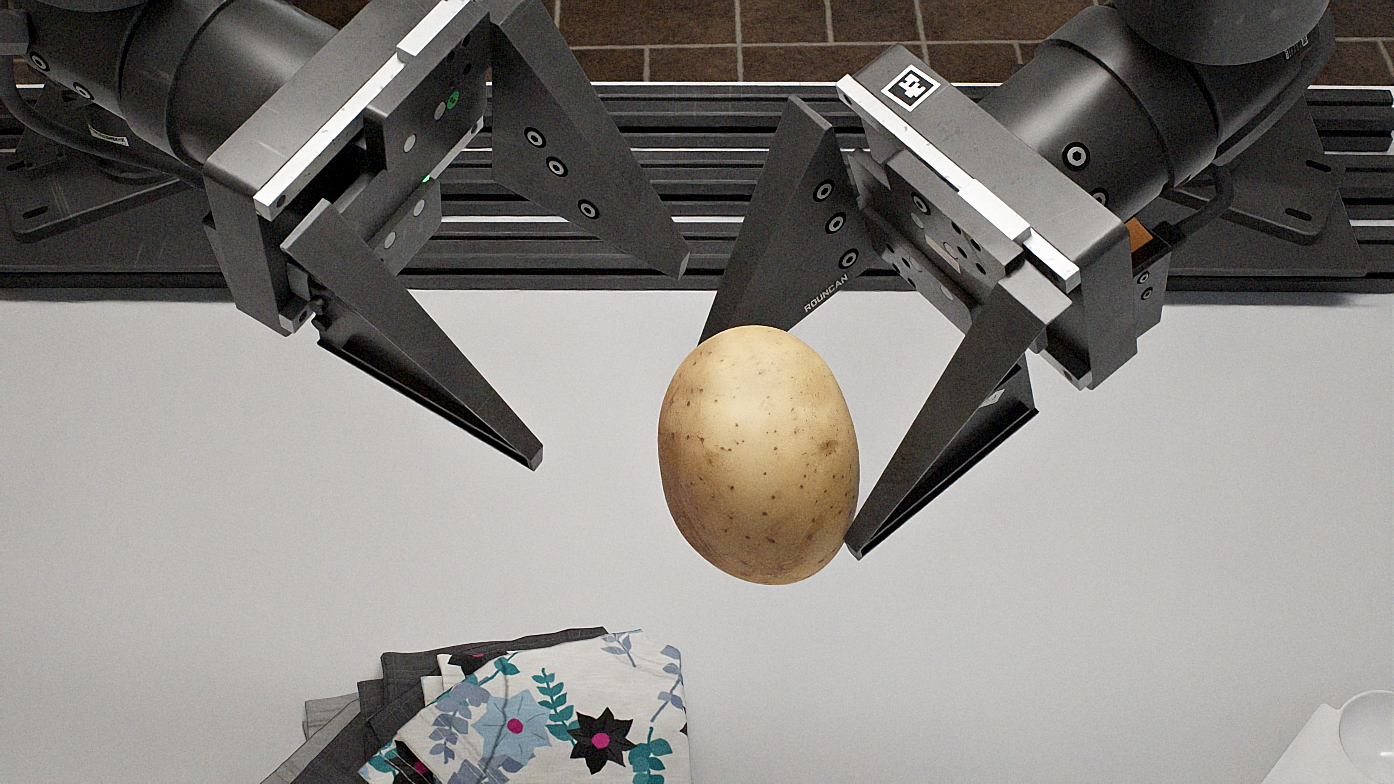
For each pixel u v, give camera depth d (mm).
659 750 730
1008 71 2194
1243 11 403
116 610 801
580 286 938
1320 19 462
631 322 924
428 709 727
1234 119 458
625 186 482
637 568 814
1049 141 441
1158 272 512
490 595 805
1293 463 853
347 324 459
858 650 782
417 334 431
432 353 433
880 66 463
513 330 921
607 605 800
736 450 437
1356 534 822
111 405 888
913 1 2299
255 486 850
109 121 905
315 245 412
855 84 463
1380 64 2199
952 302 478
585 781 715
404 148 446
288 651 784
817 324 922
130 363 908
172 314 933
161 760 746
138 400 890
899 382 893
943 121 447
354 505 842
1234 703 760
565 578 811
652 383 894
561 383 895
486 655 758
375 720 725
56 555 823
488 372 901
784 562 455
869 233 505
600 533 828
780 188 472
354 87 436
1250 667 772
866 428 872
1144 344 909
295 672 777
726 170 963
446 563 817
